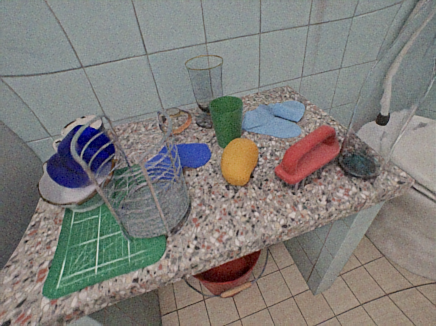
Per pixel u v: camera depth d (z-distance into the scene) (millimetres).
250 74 686
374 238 929
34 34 479
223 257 359
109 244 370
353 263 891
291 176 403
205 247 356
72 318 323
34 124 577
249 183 446
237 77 679
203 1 533
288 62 703
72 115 594
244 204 410
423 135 737
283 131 559
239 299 833
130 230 365
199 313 809
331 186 425
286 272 890
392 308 784
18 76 514
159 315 793
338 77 803
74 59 520
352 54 760
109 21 498
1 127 546
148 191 425
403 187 422
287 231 375
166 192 420
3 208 485
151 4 504
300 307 797
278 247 967
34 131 587
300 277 871
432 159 658
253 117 604
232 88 695
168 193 444
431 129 758
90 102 589
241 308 810
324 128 419
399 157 679
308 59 719
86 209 420
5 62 496
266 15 597
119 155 545
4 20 465
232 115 463
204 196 431
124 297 337
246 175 408
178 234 377
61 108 574
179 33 558
